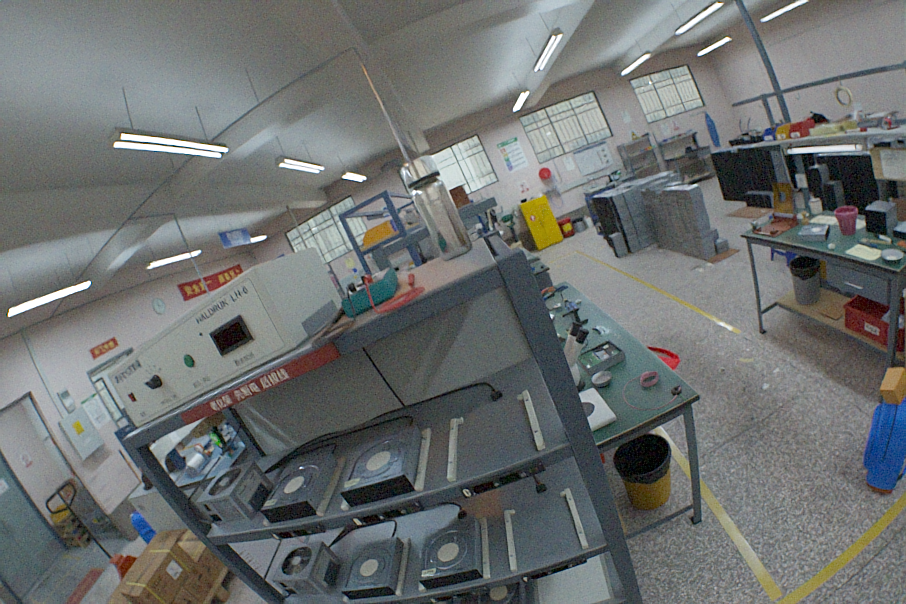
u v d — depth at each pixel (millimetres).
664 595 1020
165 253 5251
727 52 6089
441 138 7662
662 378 1195
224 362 561
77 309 3278
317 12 1612
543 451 574
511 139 7659
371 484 610
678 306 3052
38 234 1508
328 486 707
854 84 3248
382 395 968
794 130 1436
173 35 1346
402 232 2161
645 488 1381
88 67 1038
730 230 4032
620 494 1625
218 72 2006
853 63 3015
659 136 7531
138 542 2778
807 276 1707
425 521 945
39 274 2348
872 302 1326
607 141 7620
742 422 1578
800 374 1572
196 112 2308
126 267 4408
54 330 2812
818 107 4411
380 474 635
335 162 6373
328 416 990
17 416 3062
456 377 951
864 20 2249
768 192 3993
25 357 2266
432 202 673
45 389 2453
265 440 1023
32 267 2124
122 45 1111
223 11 1438
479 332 916
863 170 1854
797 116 5112
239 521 694
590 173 7774
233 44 1808
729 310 2559
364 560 818
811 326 1816
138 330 4354
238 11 1520
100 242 3043
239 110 2738
